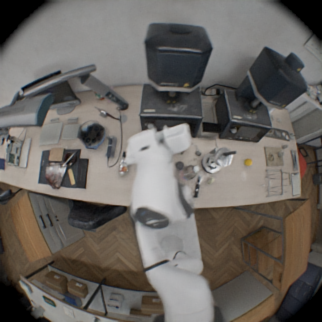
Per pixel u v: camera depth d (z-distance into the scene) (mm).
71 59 646
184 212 281
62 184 882
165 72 428
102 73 860
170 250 653
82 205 937
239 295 1145
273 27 316
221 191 891
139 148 296
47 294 718
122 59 746
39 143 932
